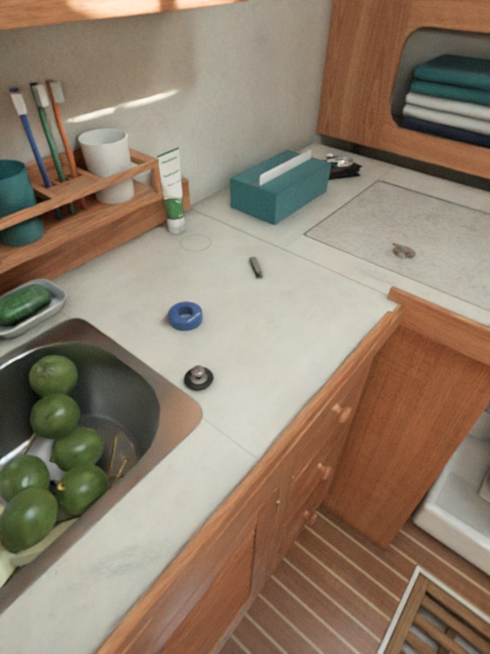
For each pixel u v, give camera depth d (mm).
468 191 1010
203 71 798
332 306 685
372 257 793
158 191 712
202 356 598
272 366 586
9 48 536
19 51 546
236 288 716
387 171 1091
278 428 512
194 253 794
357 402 897
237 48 839
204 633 734
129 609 372
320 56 1071
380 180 1050
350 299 699
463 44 1108
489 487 1182
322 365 589
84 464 576
